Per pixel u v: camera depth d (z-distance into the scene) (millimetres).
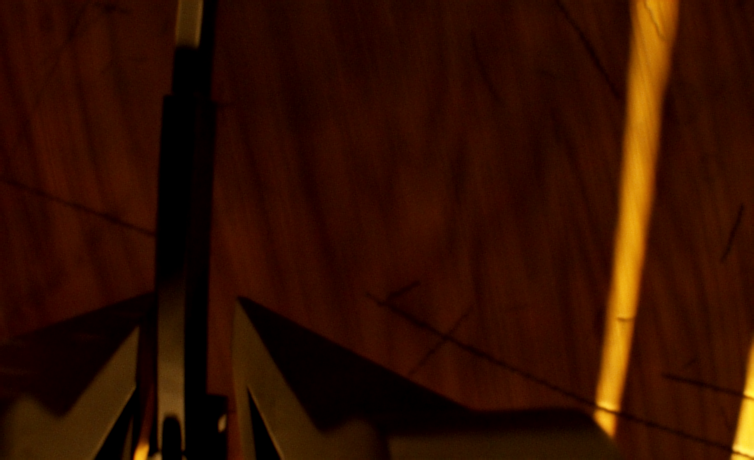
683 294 128
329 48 125
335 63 125
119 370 79
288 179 128
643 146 125
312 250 130
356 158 127
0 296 133
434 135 126
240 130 128
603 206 127
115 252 131
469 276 129
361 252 129
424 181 127
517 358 131
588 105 125
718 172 125
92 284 132
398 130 127
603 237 128
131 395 92
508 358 131
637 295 129
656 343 130
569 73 124
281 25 125
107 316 89
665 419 131
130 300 100
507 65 124
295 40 125
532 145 126
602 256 128
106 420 74
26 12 126
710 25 122
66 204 130
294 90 126
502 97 125
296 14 125
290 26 125
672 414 131
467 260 129
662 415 131
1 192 131
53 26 126
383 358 132
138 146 129
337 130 127
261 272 131
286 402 75
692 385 130
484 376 131
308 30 125
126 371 83
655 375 130
